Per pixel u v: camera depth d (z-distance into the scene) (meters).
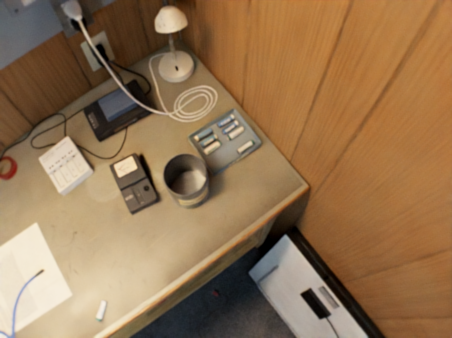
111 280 0.819
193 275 0.827
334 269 1.128
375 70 0.487
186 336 1.543
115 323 0.780
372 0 0.415
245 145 0.934
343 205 0.820
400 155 0.545
